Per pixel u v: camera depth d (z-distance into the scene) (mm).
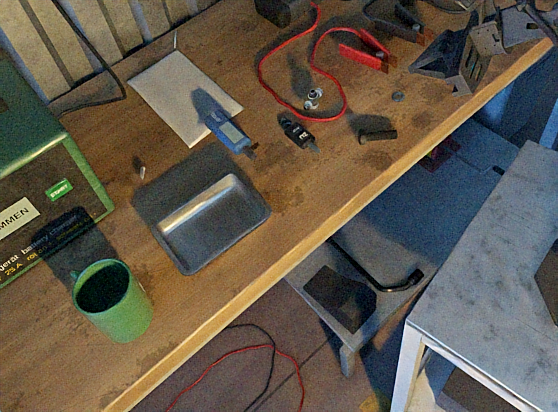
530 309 872
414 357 976
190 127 957
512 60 956
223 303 749
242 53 1066
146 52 1106
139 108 1009
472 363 834
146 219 853
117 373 710
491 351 841
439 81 950
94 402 692
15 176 703
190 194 872
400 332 1618
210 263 790
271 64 1036
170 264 798
